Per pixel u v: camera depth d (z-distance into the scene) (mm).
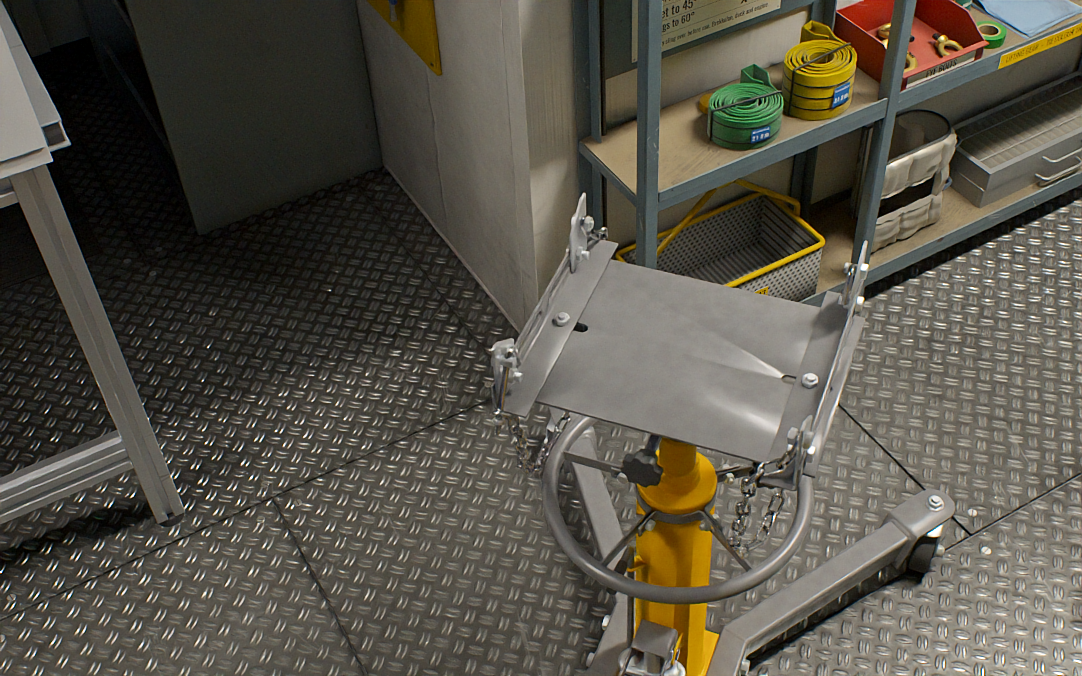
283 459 2343
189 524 2249
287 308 2625
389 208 2836
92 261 2759
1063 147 2616
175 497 2208
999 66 2266
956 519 2176
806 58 2144
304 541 2211
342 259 2723
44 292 2697
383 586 2138
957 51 2208
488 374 2467
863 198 2336
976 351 2446
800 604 1960
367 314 2601
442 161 2547
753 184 2289
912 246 2530
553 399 1411
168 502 2223
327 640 2071
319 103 2745
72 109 3168
